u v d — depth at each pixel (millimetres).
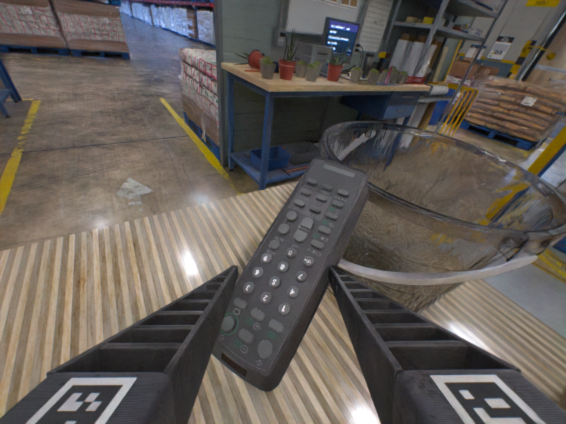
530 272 1660
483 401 56
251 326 135
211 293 119
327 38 1928
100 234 476
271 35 1838
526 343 406
